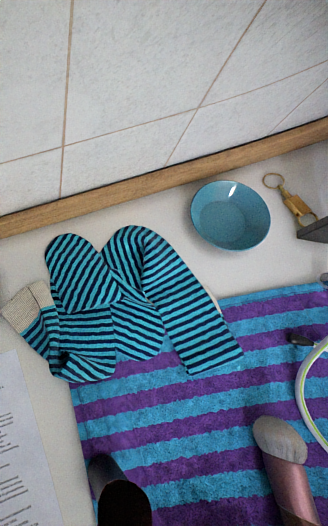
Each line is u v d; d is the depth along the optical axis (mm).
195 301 456
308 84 405
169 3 244
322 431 421
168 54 283
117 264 477
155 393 427
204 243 491
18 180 384
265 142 482
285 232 497
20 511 394
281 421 403
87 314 456
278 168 527
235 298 464
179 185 514
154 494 397
